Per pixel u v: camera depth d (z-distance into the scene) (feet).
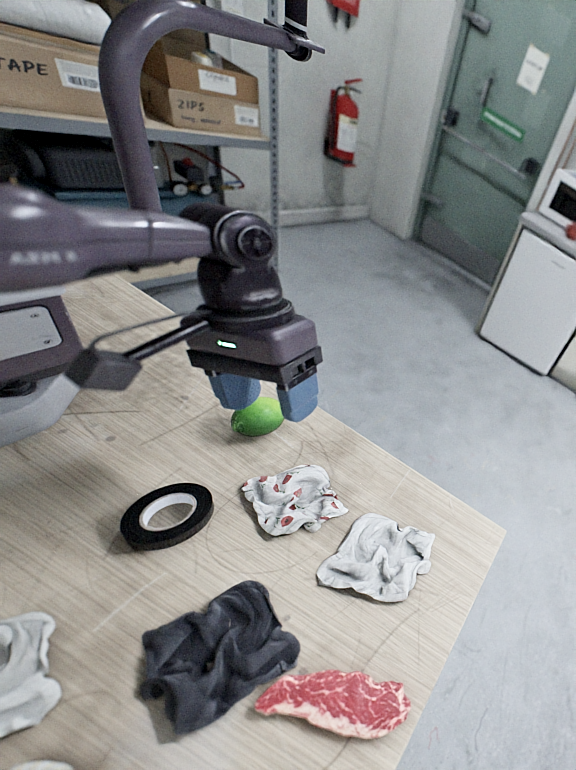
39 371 1.203
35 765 0.792
